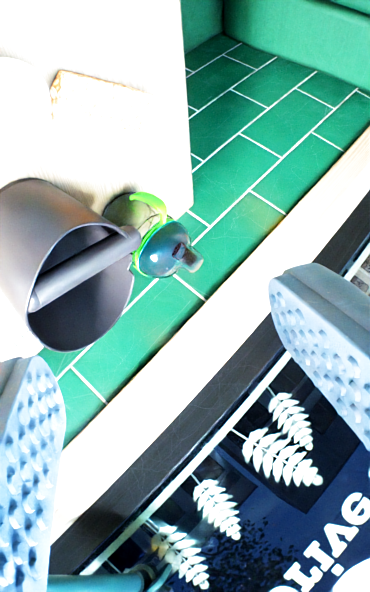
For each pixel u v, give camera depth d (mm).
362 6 534
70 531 476
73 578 312
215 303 531
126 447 476
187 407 542
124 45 297
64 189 366
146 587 370
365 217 653
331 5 577
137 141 403
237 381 552
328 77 739
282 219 592
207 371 511
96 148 362
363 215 655
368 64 628
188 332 516
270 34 697
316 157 642
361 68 645
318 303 57
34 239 268
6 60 207
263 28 693
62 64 266
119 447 477
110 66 303
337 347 51
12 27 212
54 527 436
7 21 206
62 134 317
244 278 543
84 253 300
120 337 530
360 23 567
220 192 619
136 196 410
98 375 509
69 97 278
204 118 696
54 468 60
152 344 523
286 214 595
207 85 739
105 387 502
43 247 263
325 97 710
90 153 361
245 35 739
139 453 505
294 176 626
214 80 745
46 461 58
